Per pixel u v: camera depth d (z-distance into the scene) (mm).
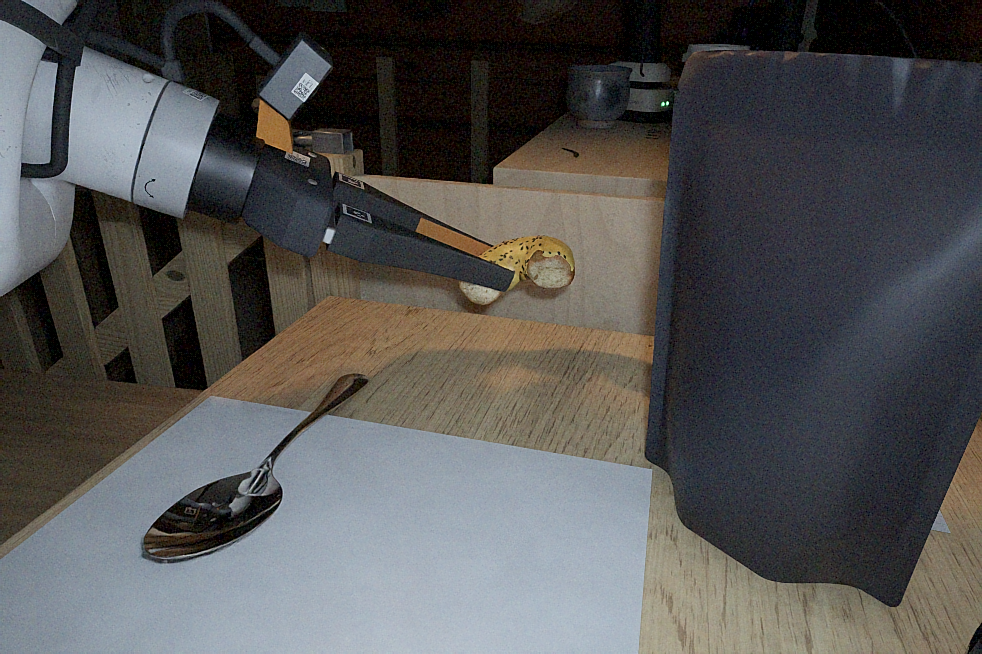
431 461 396
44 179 383
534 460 399
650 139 855
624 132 904
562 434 425
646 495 372
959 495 379
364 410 446
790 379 289
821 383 281
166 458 394
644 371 504
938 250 247
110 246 719
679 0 1669
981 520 361
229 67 2007
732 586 314
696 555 332
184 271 729
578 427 433
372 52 1920
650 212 578
